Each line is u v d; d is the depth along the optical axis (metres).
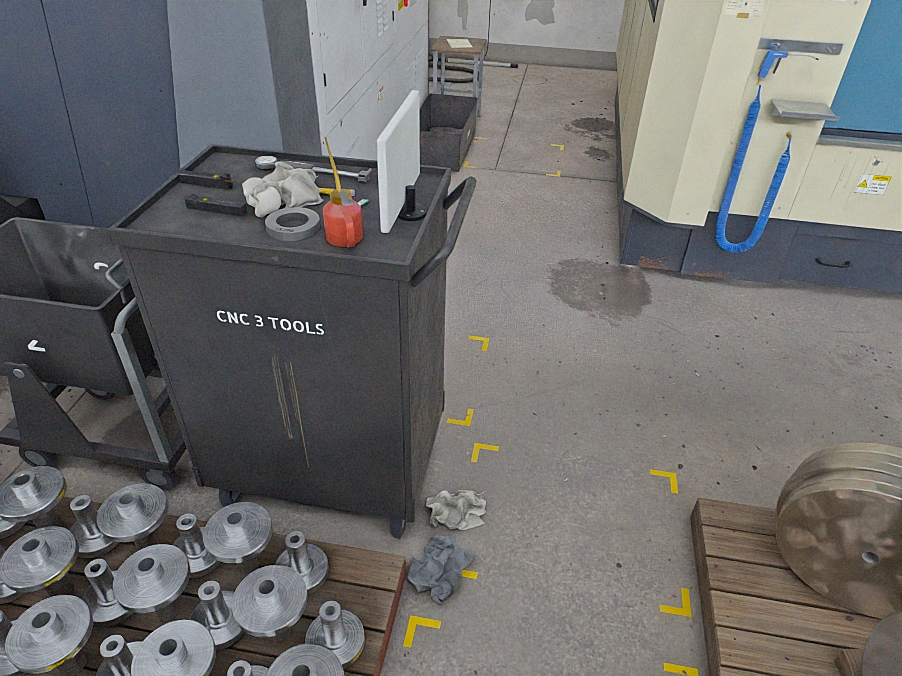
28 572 1.641
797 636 1.748
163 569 1.650
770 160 2.789
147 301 1.590
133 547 1.903
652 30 2.798
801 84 2.588
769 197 2.805
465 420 2.488
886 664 1.505
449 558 1.983
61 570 1.649
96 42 2.264
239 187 1.681
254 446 1.865
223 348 1.643
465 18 5.947
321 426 1.761
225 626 1.691
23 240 2.111
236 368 1.680
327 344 1.572
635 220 3.119
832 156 2.734
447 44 4.534
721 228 3.047
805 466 1.784
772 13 2.457
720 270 3.180
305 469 1.889
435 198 1.626
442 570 1.962
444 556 1.975
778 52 2.488
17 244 2.092
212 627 1.683
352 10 2.878
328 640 1.640
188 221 1.537
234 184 1.694
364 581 1.839
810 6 2.422
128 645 1.646
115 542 1.889
